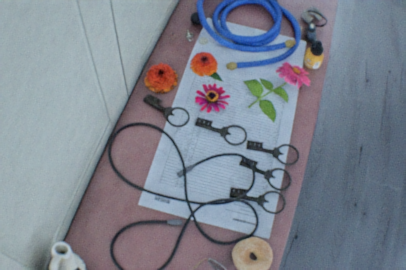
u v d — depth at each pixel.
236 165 0.981
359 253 1.635
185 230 0.906
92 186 0.944
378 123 1.934
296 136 1.023
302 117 1.048
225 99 1.064
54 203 0.804
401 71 2.094
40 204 0.739
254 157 0.992
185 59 1.117
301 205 1.734
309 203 1.739
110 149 0.982
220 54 1.129
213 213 0.926
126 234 0.896
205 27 1.127
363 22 2.245
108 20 0.782
